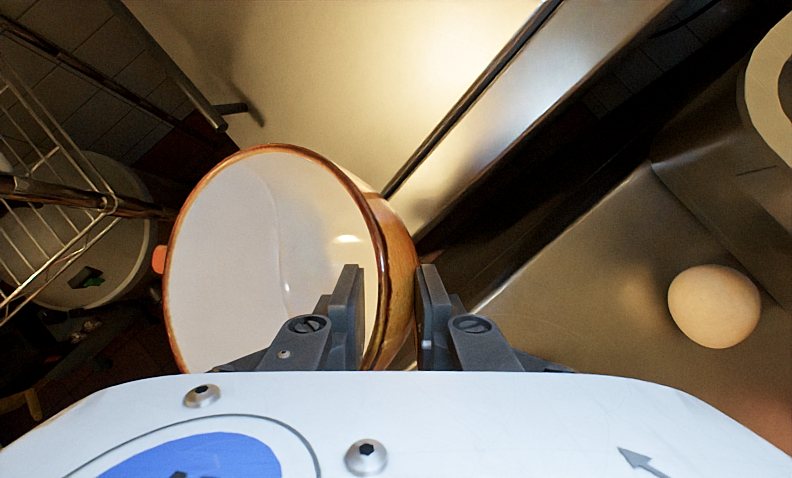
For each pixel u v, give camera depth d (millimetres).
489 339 79
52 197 361
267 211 175
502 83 211
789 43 152
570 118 1078
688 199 236
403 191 280
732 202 207
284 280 193
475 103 225
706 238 247
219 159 1200
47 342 889
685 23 583
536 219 375
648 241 249
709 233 247
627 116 534
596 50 182
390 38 231
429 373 55
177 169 1203
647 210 249
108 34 726
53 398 1194
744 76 153
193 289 157
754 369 242
